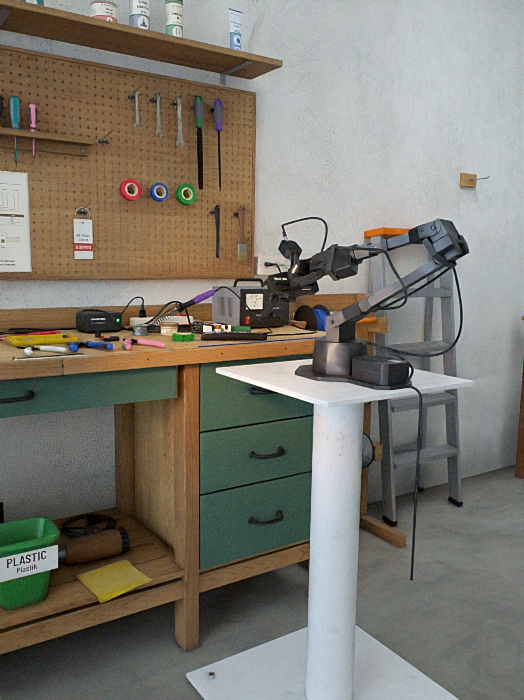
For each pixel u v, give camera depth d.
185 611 1.778
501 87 3.055
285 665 1.721
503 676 1.711
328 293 2.624
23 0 1.743
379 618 1.980
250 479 1.844
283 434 1.891
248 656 1.758
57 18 1.734
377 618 1.980
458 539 2.554
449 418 2.902
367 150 2.642
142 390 1.620
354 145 2.601
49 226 1.950
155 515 2.027
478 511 2.845
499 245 3.198
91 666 1.726
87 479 2.146
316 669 1.549
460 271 3.060
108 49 1.986
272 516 1.907
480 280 3.151
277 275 1.549
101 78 1.980
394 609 2.032
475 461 3.315
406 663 1.738
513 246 3.262
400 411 2.665
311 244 2.543
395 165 2.740
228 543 1.830
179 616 1.811
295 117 2.424
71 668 1.716
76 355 1.474
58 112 1.922
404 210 2.803
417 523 2.704
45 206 1.936
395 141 2.722
